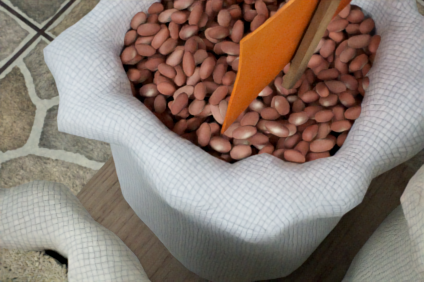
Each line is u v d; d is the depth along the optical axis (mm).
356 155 366
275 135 396
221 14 403
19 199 355
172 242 531
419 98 363
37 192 354
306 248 502
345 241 642
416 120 364
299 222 368
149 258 634
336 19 414
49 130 1052
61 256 381
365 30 411
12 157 1035
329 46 415
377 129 367
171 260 634
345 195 361
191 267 565
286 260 516
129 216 650
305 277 629
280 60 347
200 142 376
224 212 358
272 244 467
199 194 349
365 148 369
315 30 332
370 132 369
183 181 347
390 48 384
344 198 361
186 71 391
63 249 350
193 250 518
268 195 351
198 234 481
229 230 368
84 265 333
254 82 331
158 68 398
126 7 405
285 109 377
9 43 1110
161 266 632
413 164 1036
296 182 355
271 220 352
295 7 286
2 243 357
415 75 369
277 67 354
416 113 363
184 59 390
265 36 281
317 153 379
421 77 369
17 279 354
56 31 1120
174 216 469
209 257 521
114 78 385
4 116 1061
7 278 355
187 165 348
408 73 369
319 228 478
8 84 1082
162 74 405
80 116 370
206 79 399
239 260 516
